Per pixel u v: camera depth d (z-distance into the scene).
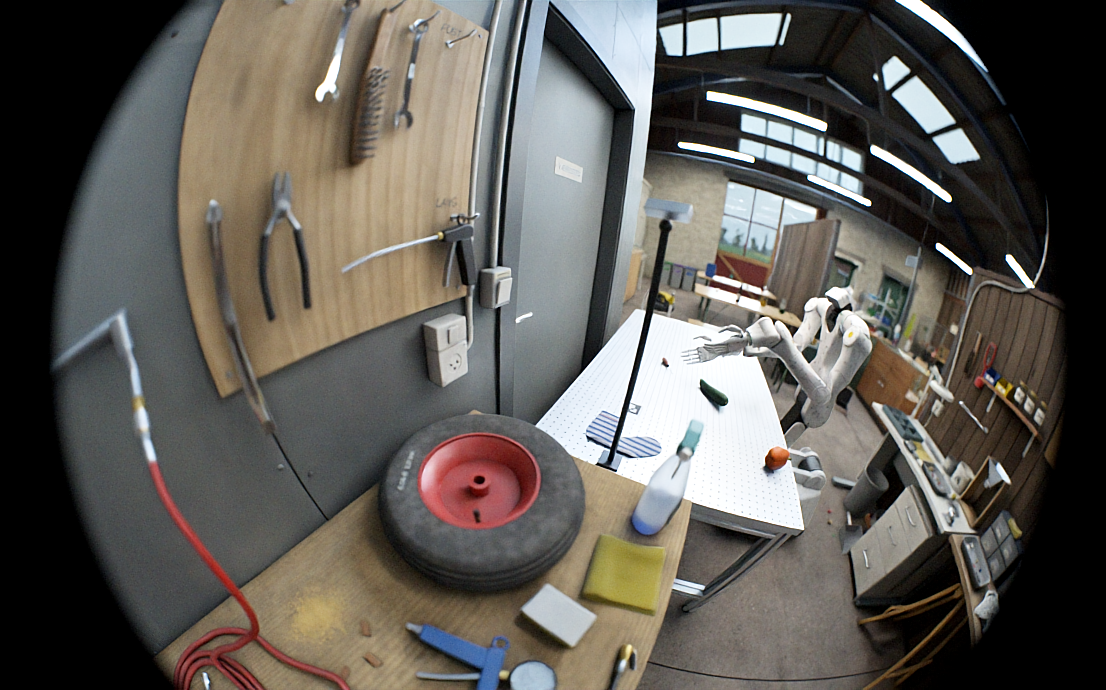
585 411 0.966
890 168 3.010
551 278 1.221
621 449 0.801
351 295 0.369
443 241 0.481
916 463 0.663
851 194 3.252
